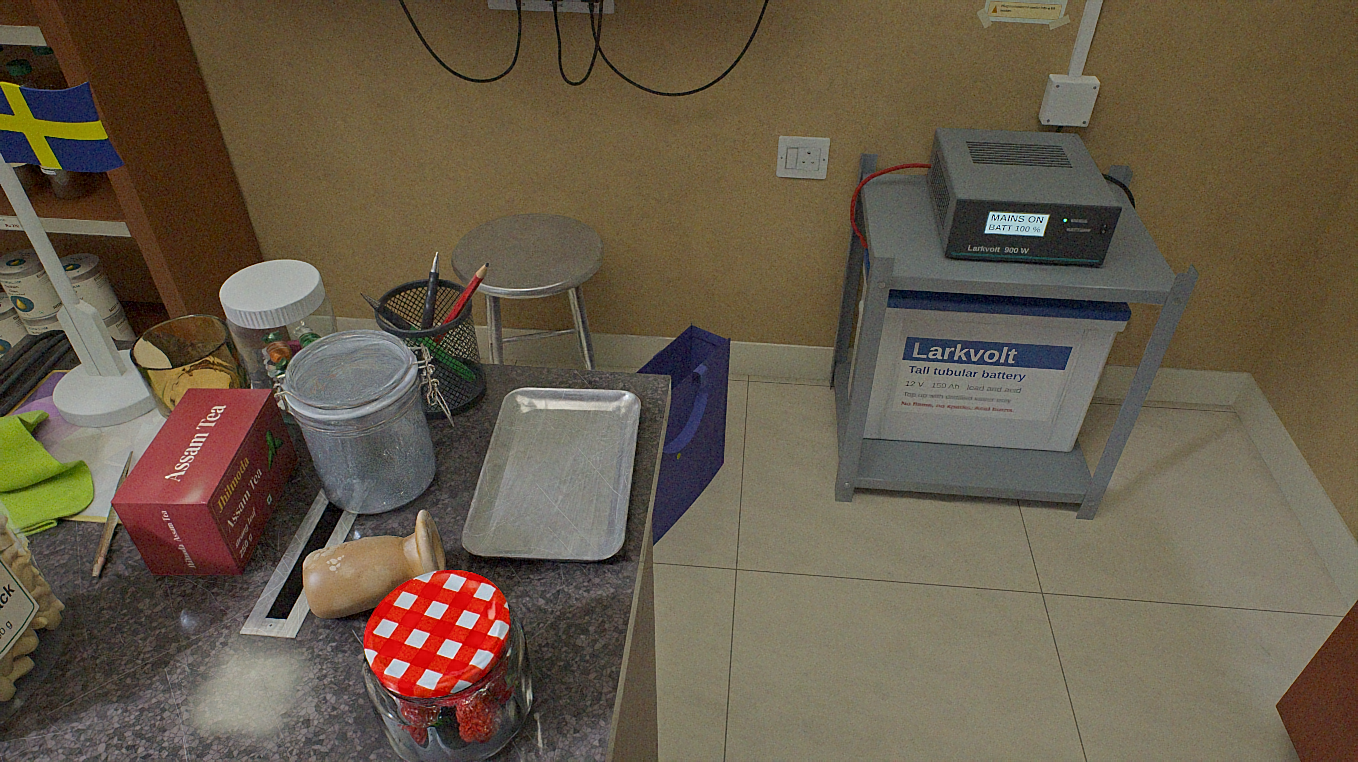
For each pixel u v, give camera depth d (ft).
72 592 2.142
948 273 5.237
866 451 6.482
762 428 7.007
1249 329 6.829
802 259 6.799
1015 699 5.207
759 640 5.503
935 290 5.252
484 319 7.438
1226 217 6.274
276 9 5.960
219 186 6.553
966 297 5.779
